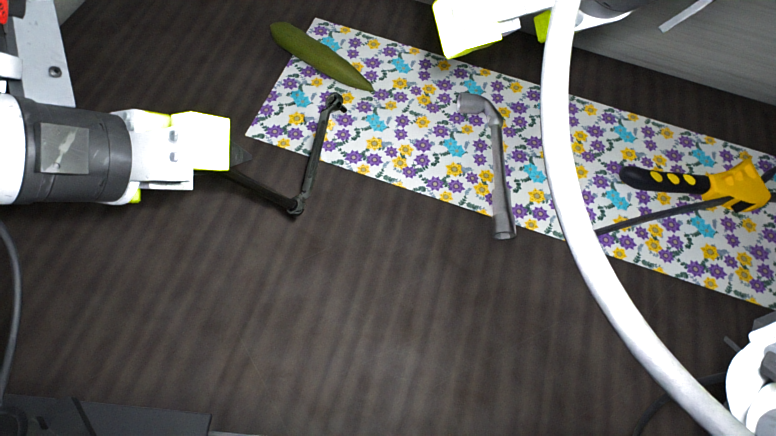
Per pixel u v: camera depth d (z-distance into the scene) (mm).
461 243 507
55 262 465
